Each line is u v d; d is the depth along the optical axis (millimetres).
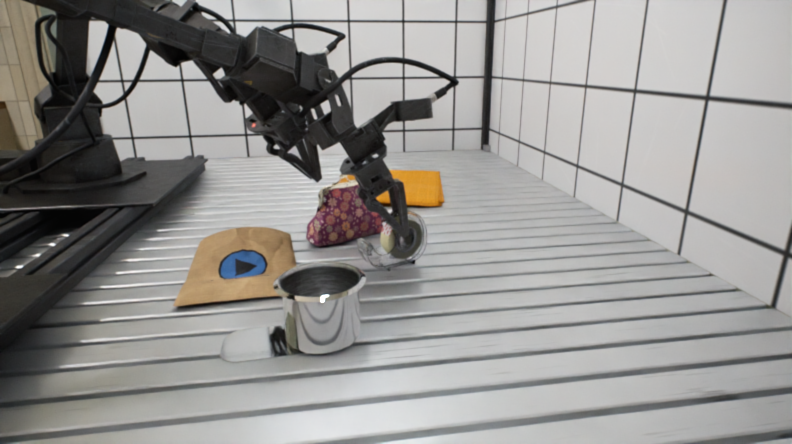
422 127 1452
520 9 1187
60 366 440
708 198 622
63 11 416
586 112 907
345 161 655
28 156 416
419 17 1356
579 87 927
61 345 477
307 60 544
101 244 680
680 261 663
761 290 551
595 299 558
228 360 445
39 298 473
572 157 968
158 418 376
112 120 1316
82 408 386
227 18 1283
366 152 593
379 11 1335
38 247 724
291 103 628
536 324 506
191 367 437
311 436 356
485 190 1025
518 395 398
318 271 504
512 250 701
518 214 865
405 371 430
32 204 779
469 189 1039
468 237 754
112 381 419
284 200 960
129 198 810
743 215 570
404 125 1441
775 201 528
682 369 441
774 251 532
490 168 1233
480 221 832
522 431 359
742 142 566
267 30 494
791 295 515
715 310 535
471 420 371
